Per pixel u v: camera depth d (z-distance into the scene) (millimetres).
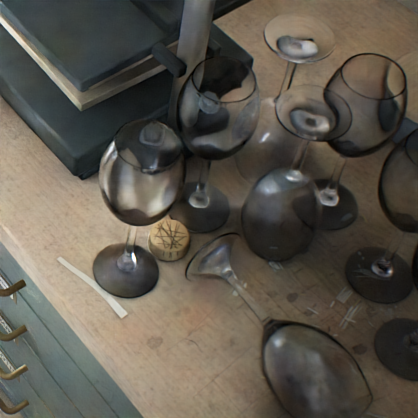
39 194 1146
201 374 1003
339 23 1301
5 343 1433
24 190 1150
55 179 1159
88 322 1043
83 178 1153
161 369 1007
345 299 1049
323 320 1035
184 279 1071
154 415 986
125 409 1116
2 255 1243
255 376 999
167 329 1035
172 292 1062
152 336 1030
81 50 1065
